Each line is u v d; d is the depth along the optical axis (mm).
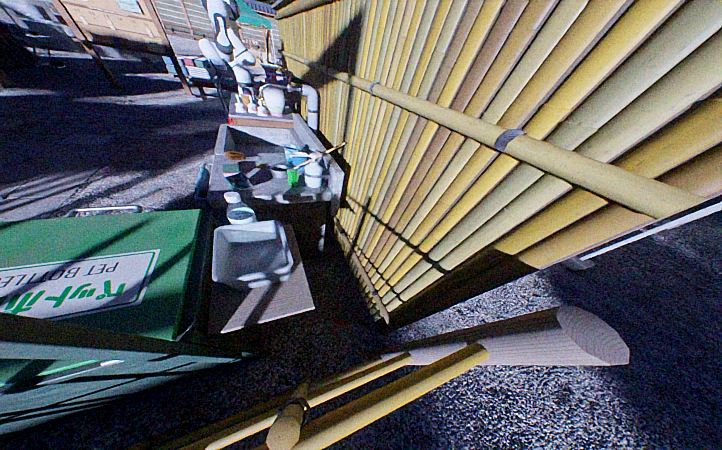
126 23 3273
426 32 441
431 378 290
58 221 488
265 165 1006
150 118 3007
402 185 629
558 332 236
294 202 890
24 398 346
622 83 220
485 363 359
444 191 490
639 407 1081
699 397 1178
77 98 3128
